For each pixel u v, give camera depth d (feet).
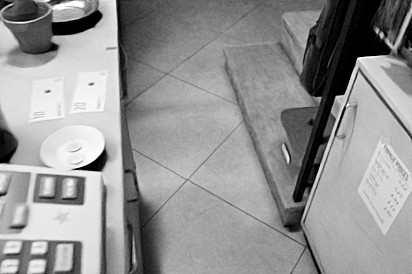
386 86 2.996
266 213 5.512
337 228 4.049
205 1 10.112
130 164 4.539
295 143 5.061
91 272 1.604
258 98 6.579
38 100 2.590
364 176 3.405
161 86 7.535
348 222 3.795
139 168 6.056
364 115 3.296
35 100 2.590
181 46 8.561
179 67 7.995
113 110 2.537
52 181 1.838
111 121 2.462
